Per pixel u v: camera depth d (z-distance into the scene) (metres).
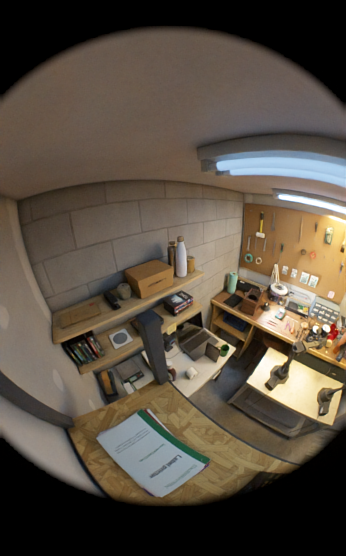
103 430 0.165
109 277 0.826
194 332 1.319
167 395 0.274
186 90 0.091
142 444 0.144
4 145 0.062
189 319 1.265
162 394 0.277
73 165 0.302
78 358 0.618
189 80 0.070
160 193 0.877
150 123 0.180
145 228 0.889
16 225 0.377
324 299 1.000
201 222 1.205
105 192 0.664
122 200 0.740
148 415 0.217
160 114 0.152
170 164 0.487
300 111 0.058
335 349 0.557
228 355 1.070
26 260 0.460
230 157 0.279
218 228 1.395
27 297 0.377
